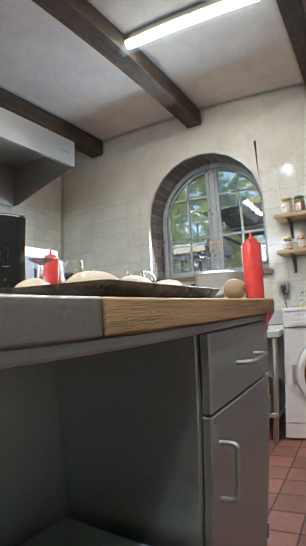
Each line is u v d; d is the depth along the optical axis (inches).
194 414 24.03
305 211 98.96
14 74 99.40
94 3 74.64
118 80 108.32
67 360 30.28
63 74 102.61
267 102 115.51
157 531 24.53
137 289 20.09
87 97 116.95
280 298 109.27
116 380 27.54
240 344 30.36
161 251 142.59
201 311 21.79
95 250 148.23
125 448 26.64
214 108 125.74
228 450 26.18
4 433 25.18
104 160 150.07
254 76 106.95
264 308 35.56
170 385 25.16
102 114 129.21
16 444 25.94
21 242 30.80
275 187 112.58
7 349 10.77
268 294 111.34
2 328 9.77
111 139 149.19
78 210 155.01
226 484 25.42
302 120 108.99
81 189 155.32
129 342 16.43
